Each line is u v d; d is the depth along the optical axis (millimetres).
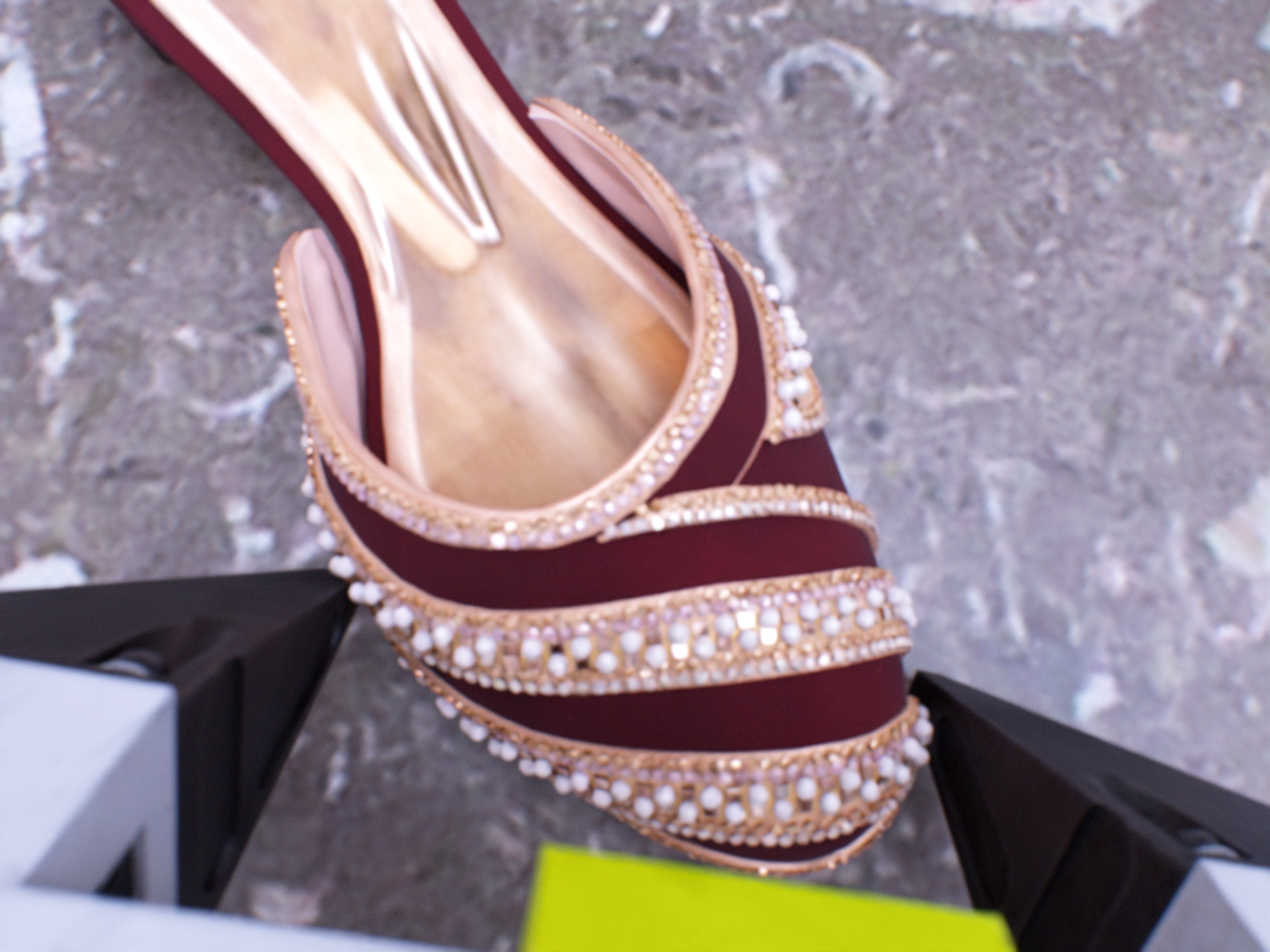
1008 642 152
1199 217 171
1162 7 182
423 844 144
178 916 54
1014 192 172
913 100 176
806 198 171
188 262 167
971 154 174
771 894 51
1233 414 162
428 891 142
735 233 169
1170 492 158
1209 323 166
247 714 93
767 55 178
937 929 52
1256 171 173
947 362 164
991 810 114
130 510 156
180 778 77
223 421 160
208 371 162
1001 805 112
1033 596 154
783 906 51
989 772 116
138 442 159
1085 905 94
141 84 175
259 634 96
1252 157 174
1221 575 155
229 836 97
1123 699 150
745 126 174
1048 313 166
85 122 173
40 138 172
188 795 80
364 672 150
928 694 138
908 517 157
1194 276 168
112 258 167
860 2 181
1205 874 78
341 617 128
